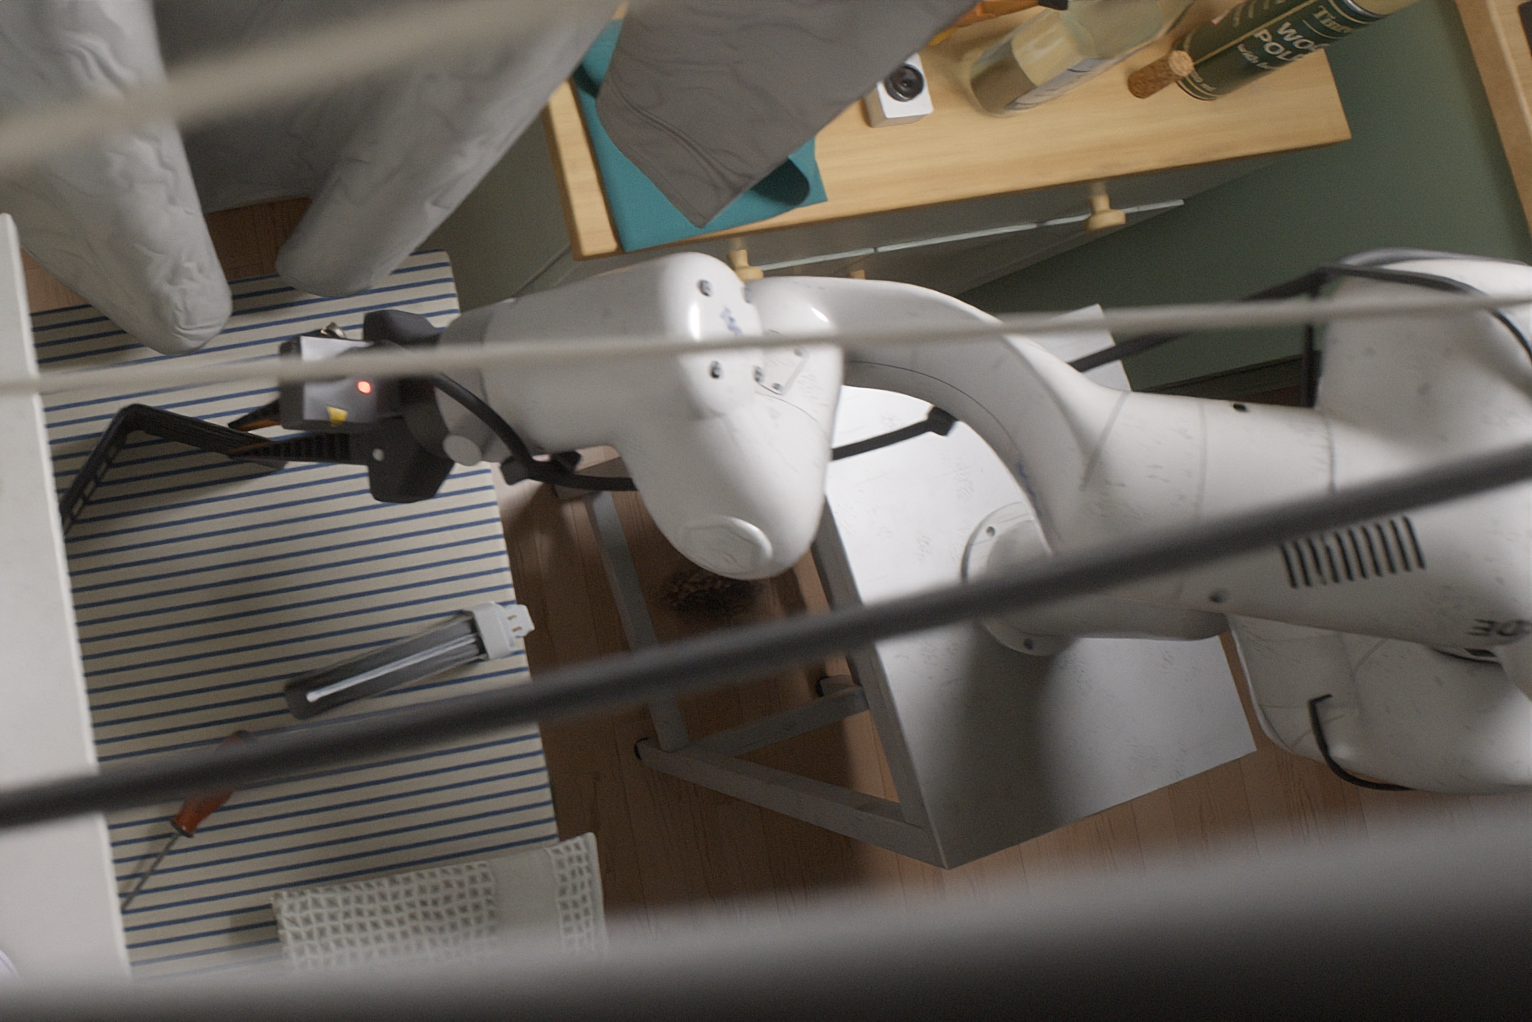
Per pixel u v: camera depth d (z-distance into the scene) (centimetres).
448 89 50.8
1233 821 161.8
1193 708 96.6
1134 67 93.6
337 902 76.4
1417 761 59.5
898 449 99.9
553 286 103.5
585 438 55.1
